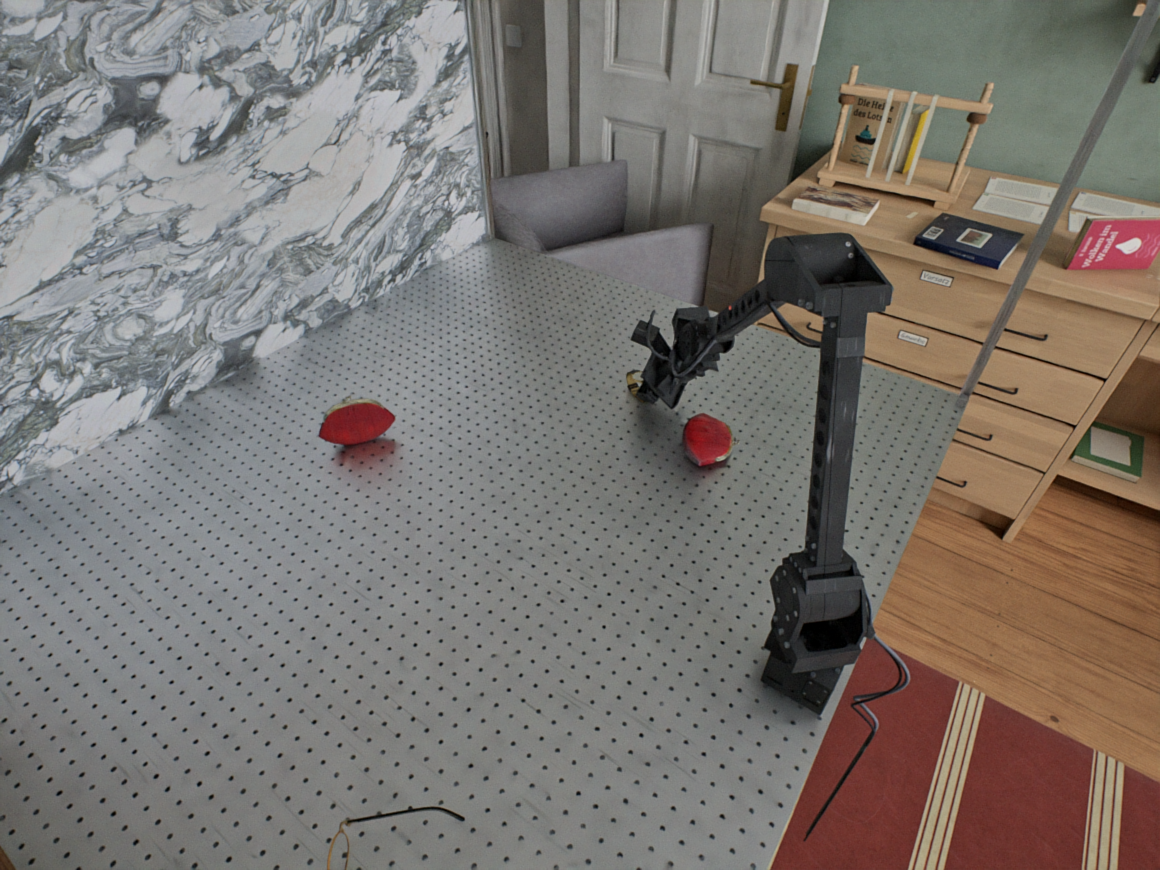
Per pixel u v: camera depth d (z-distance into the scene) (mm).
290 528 1087
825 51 2284
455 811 767
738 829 754
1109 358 1675
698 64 2368
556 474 1183
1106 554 2086
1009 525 2112
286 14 1217
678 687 882
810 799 1537
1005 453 1965
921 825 1496
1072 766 1594
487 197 1816
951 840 1474
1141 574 2028
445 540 1069
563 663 907
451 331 1536
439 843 742
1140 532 2154
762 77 2280
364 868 724
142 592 998
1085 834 1483
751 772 800
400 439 1253
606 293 1671
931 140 2248
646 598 990
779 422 1293
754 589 1000
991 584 1999
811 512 783
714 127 2457
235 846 739
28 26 936
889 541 1070
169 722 844
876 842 1470
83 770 800
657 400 1255
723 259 2745
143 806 770
